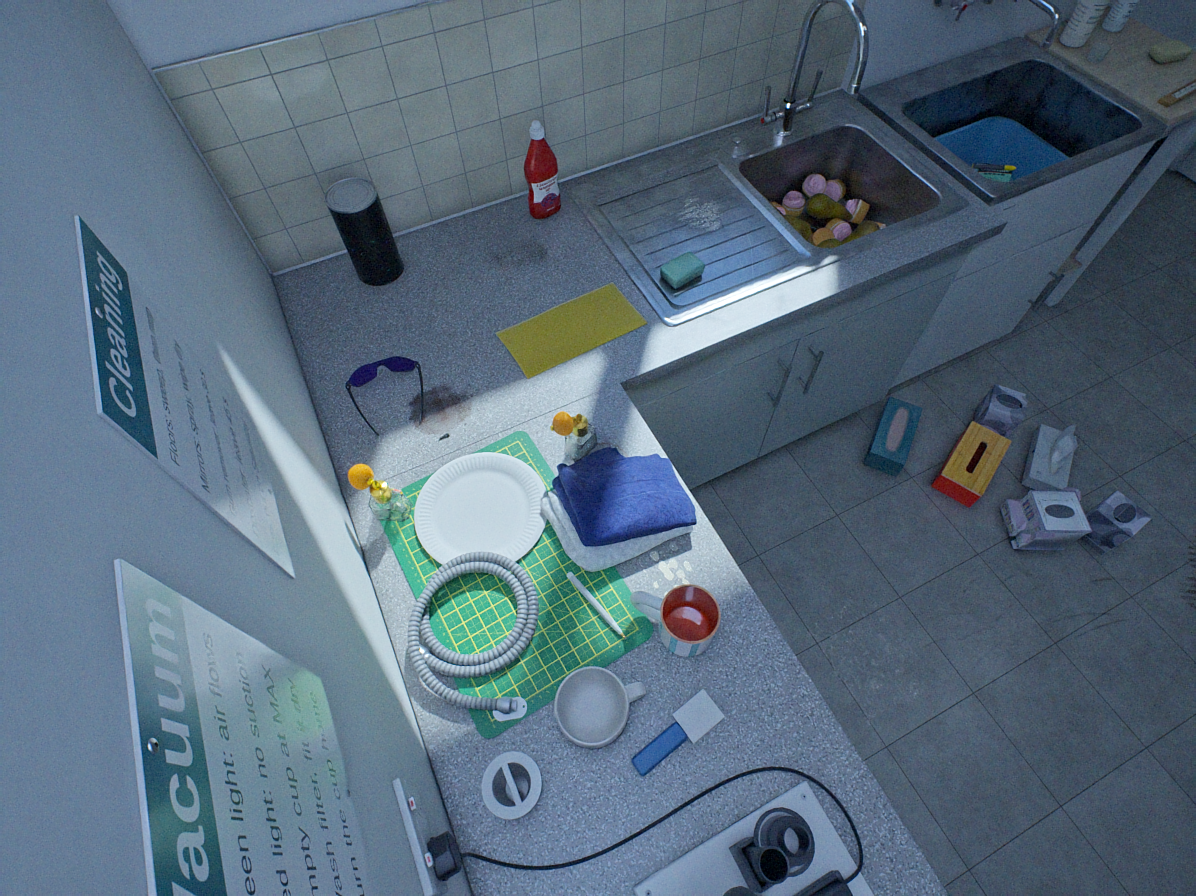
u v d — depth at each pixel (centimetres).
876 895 85.9
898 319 176.4
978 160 211.7
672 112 163.3
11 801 24.1
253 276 124.4
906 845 88.7
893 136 171.1
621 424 125.0
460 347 135.7
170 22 106.6
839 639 191.8
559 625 104.7
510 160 152.7
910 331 186.0
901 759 175.1
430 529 113.2
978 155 210.9
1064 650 189.4
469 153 146.7
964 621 194.2
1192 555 204.1
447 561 109.7
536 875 87.5
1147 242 276.8
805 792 91.0
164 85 111.9
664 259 149.0
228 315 90.4
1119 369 242.2
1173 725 178.8
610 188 161.5
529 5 128.7
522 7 128.4
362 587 100.9
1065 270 239.0
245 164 127.2
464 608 106.4
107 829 28.1
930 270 163.2
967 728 178.9
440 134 140.3
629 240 152.5
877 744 177.1
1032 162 200.3
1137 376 240.4
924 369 232.6
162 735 34.1
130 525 40.6
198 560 47.9
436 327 138.6
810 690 99.2
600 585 108.1
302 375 131.3
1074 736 177.6
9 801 24.1
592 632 104.0
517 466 119.1
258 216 136.0
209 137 120.9
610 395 128.7
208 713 39.5
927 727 179.1
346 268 148.3
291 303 142.9
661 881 85.9
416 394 129.5
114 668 33.1
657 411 154.6
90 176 60.4
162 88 112.8
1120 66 191.4
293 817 44.7
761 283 143.7
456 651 102.8
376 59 123.6
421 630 103.2
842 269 145.9
